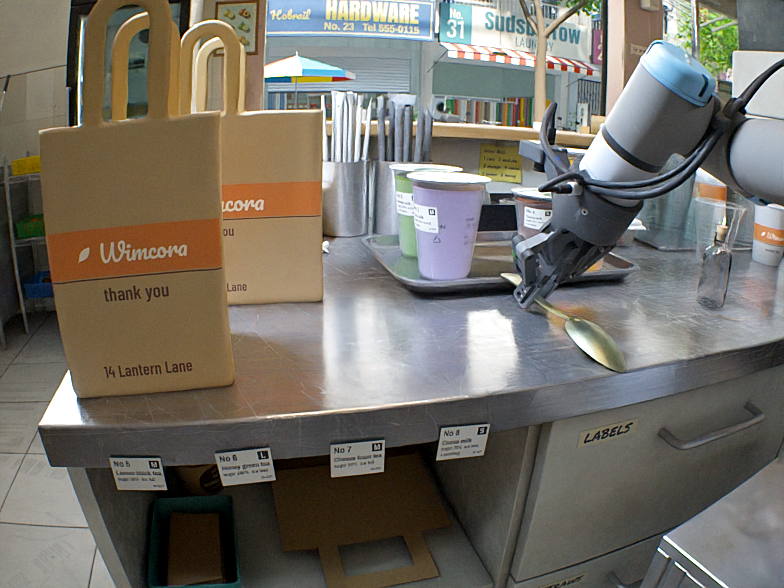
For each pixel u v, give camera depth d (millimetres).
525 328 521
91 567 1139
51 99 2483
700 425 512
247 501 658
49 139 291
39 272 2705
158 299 355
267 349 459
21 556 1095
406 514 630
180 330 367
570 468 468
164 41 300
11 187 2360
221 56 2707
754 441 568
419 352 465
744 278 730
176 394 375
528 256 473
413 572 550
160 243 343
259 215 533
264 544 585
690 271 750
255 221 534
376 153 981
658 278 705
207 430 347
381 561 572
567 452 459
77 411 337
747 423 488
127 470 338
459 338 495
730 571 344
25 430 1684
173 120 320
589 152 431
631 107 374
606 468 484
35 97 2443
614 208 424
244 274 549
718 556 364
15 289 2436
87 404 348
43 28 2312
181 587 448
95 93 294
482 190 610
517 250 484
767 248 816
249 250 542
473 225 623
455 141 1013
